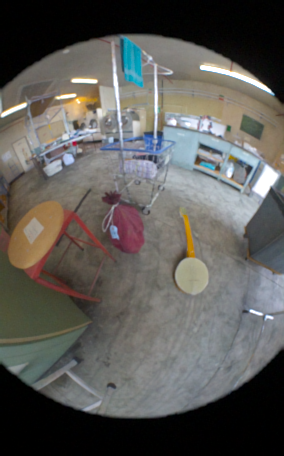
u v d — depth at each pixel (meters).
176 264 0.828
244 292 0.561
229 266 0.748
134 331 0.531
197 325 0.505
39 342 0.131
